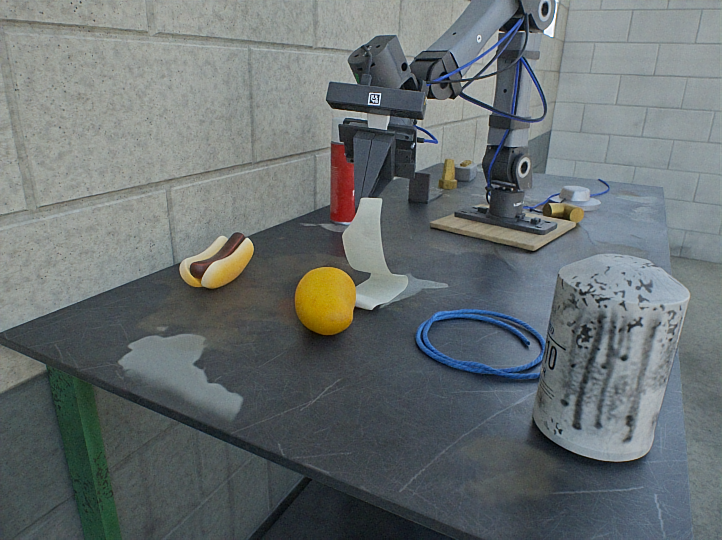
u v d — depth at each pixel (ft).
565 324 1.314
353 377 1.697
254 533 3.841
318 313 1.848
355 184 2.231
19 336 1.883
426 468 1.314
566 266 1.392
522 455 1.368
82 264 2.184
